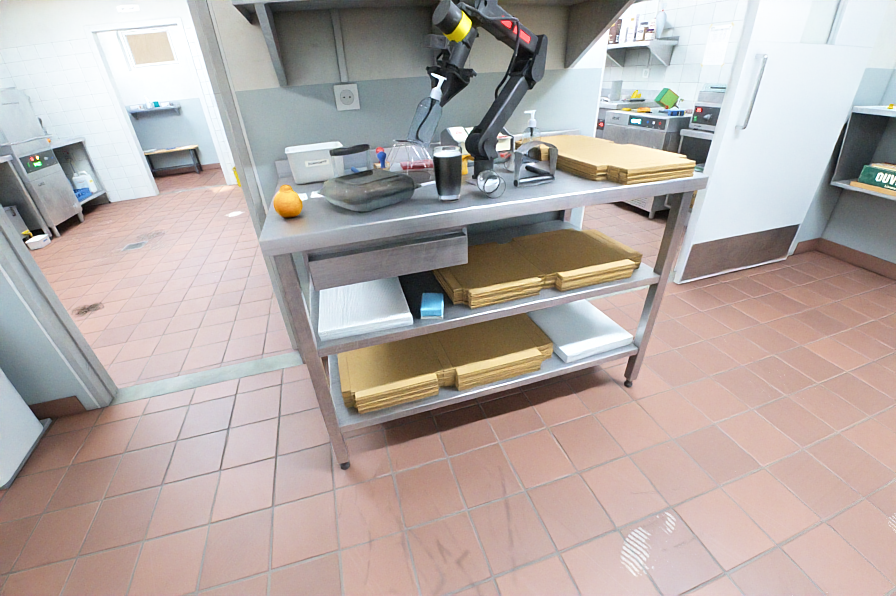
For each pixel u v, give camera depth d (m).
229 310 2.345
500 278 1.222
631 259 1.308
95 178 4.962
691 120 2.791
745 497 1.145
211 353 1.969
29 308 1.369
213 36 1.139
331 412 1.175
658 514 1.126
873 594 0.883
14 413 1.399
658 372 1.654
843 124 2.013
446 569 1.038
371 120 1.395
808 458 1.238
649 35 3.274
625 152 1.223
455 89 0.940
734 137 1.840
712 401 1.490
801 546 1.005
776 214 2.222
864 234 2.306
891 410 1.371
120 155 4.921
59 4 3.995
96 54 4.319
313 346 1.036
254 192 1.405
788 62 1.706
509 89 1.051
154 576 1.050
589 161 1.126
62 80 4.347
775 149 1.958
